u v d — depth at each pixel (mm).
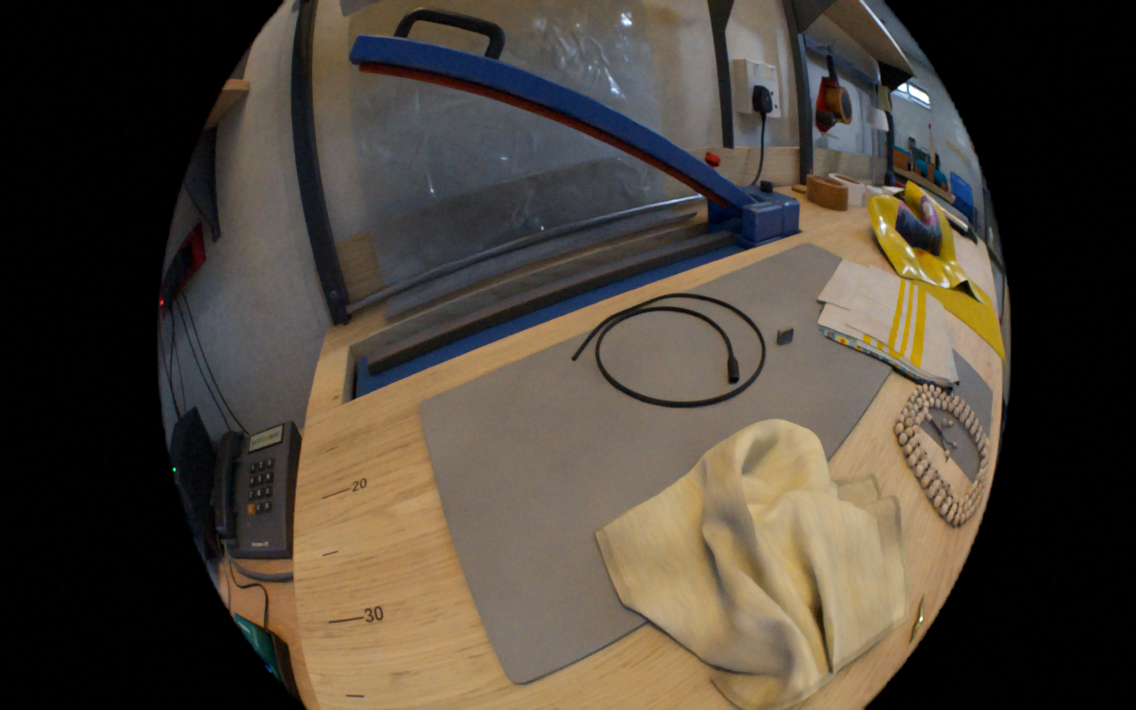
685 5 516
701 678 115
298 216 398
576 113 338
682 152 410
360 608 146
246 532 265
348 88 359
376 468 236
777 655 102
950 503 118
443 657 131
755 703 92
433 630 144
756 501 177
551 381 291
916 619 76
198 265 273
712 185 450
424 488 222
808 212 601
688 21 536
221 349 373
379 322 422
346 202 434
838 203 611
